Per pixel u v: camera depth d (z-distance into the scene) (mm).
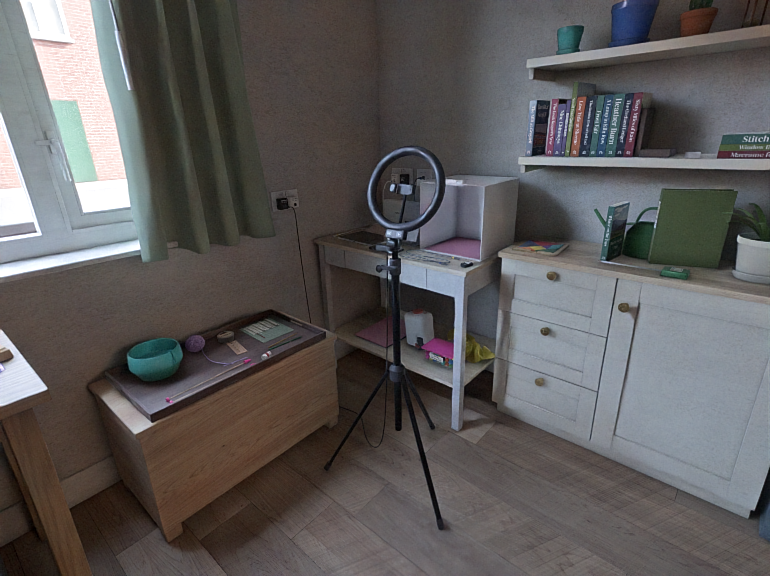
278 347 1659
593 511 1463
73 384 1474
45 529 970
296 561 1321
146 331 1617
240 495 1562
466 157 2041
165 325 1666
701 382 1360
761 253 1251
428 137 2147
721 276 1343
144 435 1238
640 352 1452
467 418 1930
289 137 1911
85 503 1558
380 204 2468
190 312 1731
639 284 1387
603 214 1718
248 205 1663
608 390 1553
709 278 1329
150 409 1313
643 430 1521
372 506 1499
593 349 1546
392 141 2302
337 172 2168
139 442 1250
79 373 1480
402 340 2183
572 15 1601
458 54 1927
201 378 1467
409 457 1713
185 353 1637
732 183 1439
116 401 1367
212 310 1803
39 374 1396
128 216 1621
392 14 2089
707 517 1438
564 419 1703
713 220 1370
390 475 1628
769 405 1259
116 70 1271
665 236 1434
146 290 1585
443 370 1905
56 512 979
